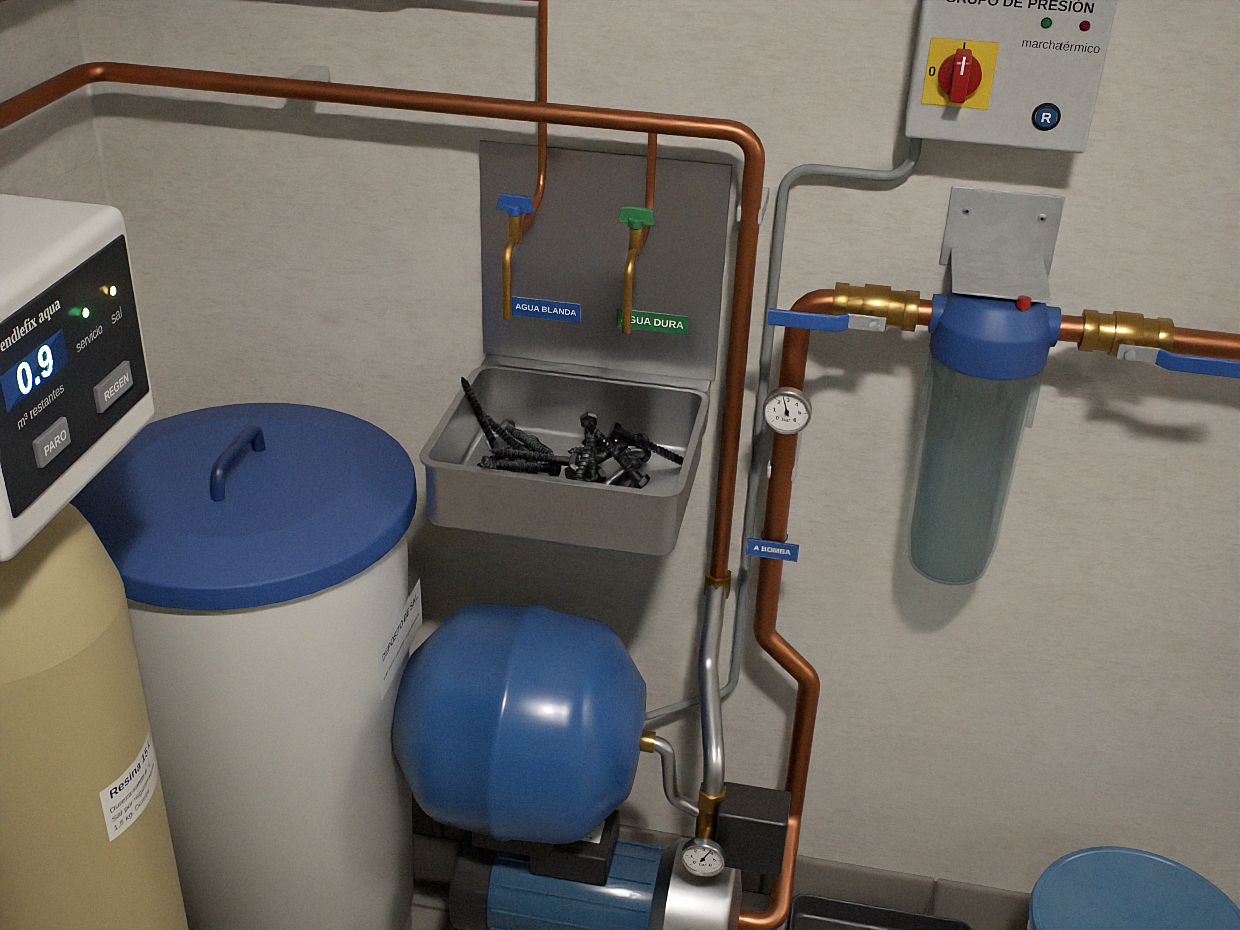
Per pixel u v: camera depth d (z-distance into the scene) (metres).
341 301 1.717
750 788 1.697
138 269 1.751
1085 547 1.692
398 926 1.864
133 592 1.419
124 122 1.650
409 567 1.911
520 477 1.465
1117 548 1.684
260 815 1.599
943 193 1.504
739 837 1.671
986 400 1.618
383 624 1.578
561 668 1.579
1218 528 1.644
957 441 1.652
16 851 1.184
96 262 1.045
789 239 1.564
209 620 1.438
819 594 1.803
